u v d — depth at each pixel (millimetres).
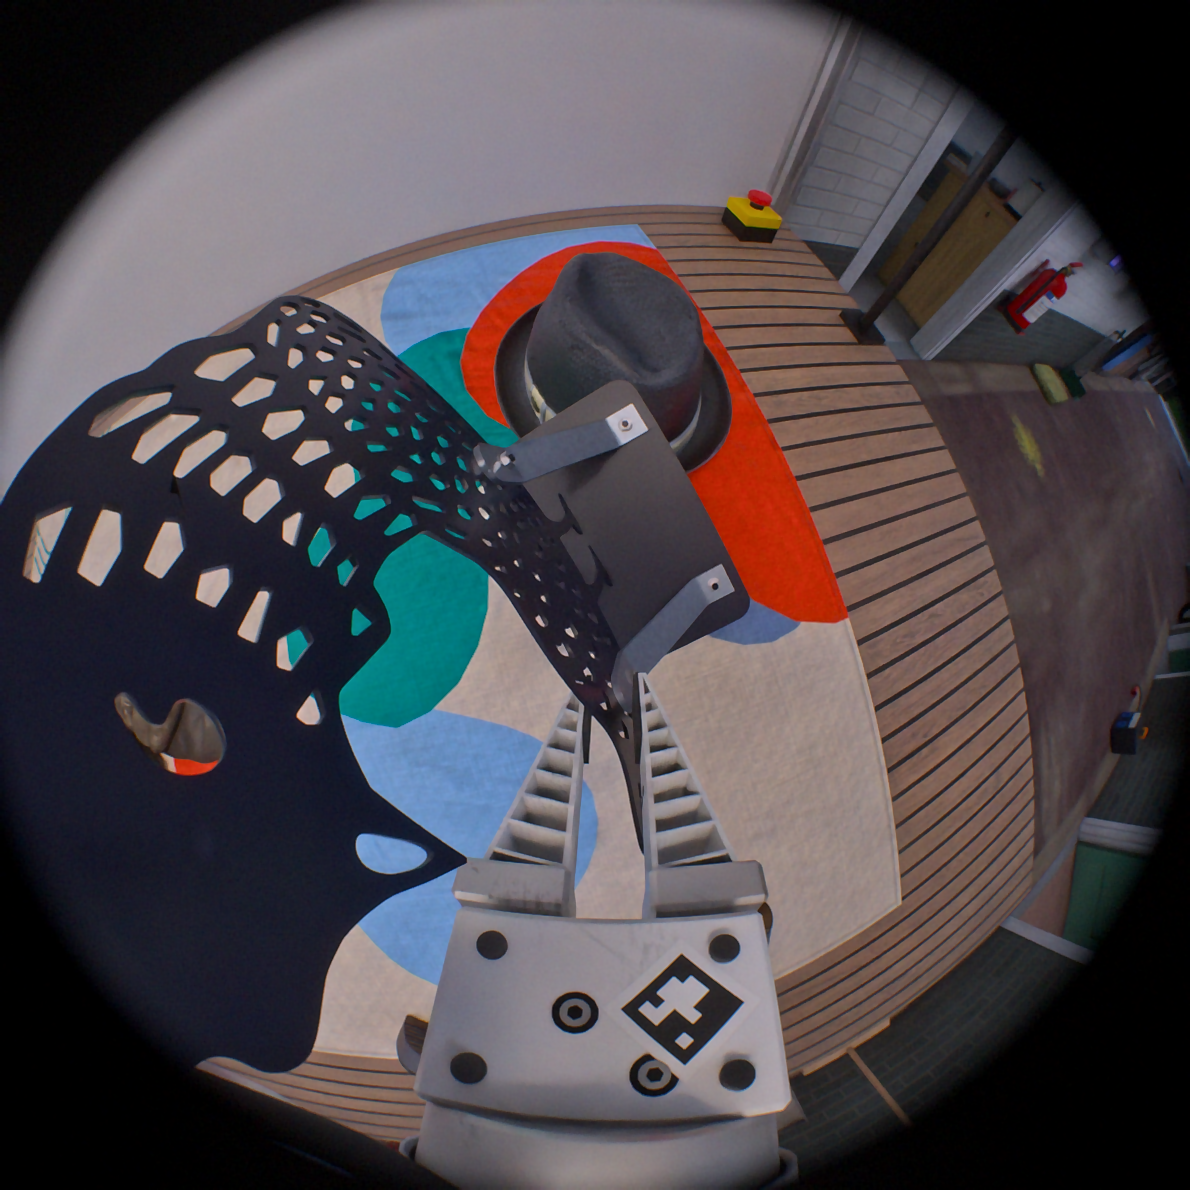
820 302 459
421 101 244
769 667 350
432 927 289
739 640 354
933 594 373
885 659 356
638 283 300
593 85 271
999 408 1490
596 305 300
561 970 54
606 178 429
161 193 178
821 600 365
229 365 405
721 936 56
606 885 306
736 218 455
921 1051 583
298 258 394
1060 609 1254
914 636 362
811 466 395
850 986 275
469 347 409
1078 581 1300
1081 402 1703
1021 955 666
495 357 387
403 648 342
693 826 95
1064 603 1263
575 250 452
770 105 296
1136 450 1774
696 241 472
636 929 61
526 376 376
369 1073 229
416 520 97
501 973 53
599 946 58
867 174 522
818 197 616
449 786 320
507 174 391
